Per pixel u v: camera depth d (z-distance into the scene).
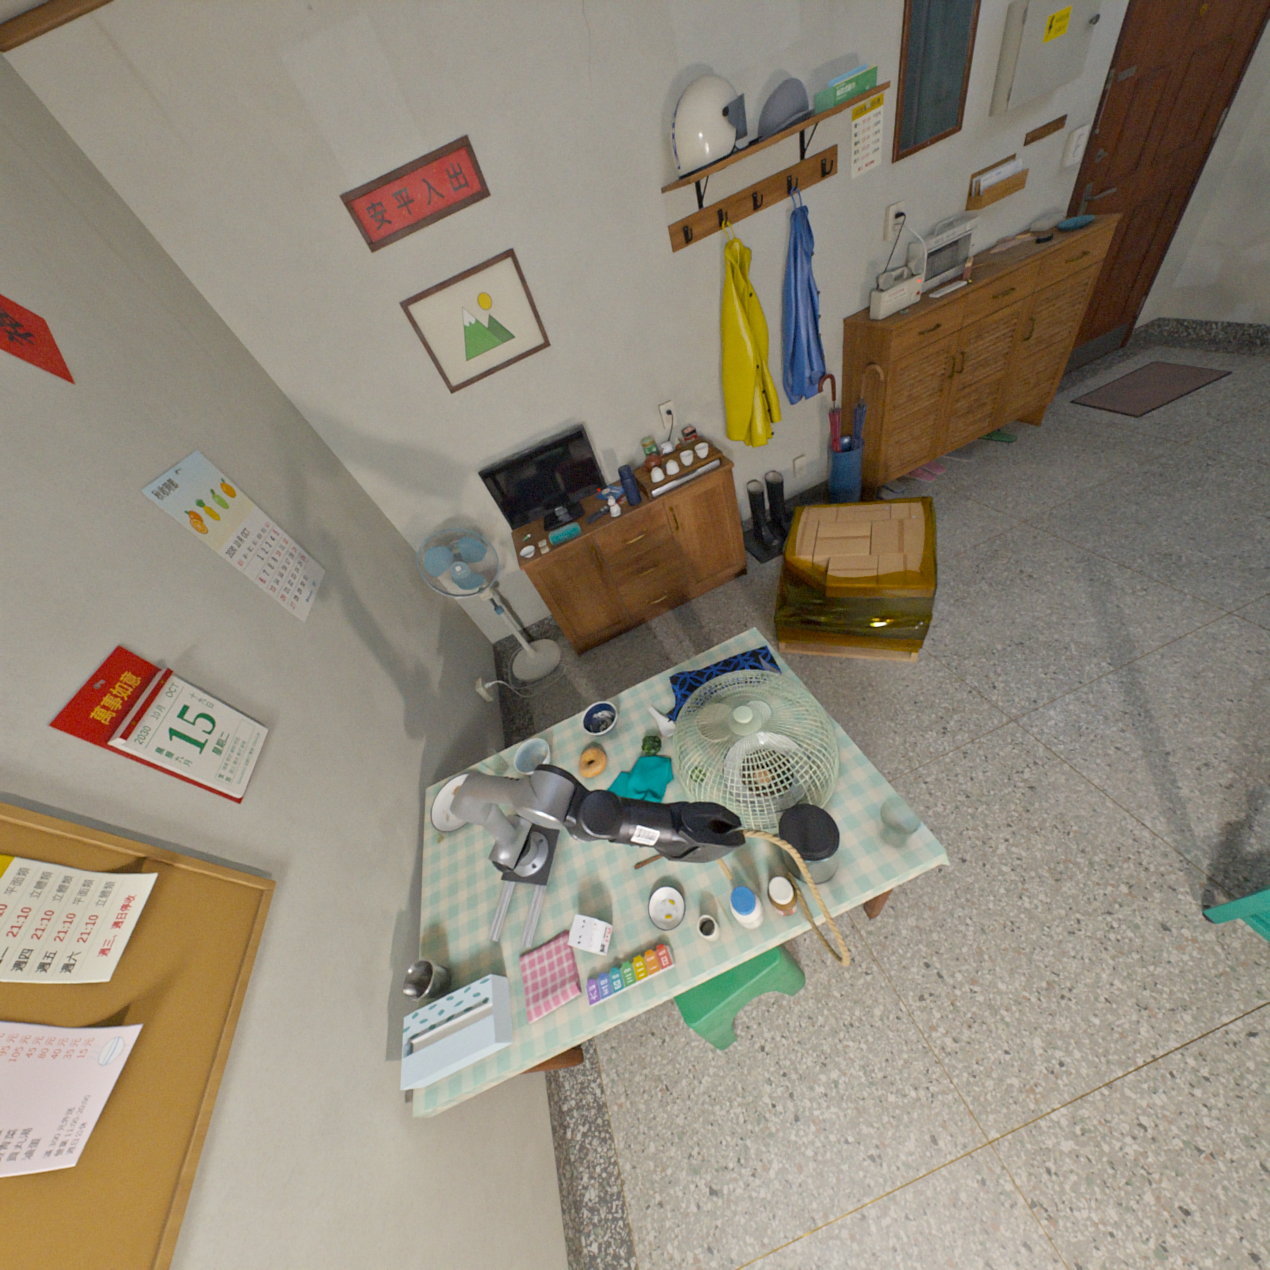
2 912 0.513
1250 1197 0.921
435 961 1.037
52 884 0.561
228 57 1.266
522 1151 1.117
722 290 2.026
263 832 0.863
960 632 1.981
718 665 1.347
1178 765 1.426
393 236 1.578
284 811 0.927
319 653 1.256
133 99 1.261
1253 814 1.297
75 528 0.794
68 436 0.859
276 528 1.325
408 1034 0.891
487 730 2.147
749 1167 1.161
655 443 2.383
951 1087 1.142
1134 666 1.661
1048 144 2.069
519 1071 0.886
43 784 0.604
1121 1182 0.979
